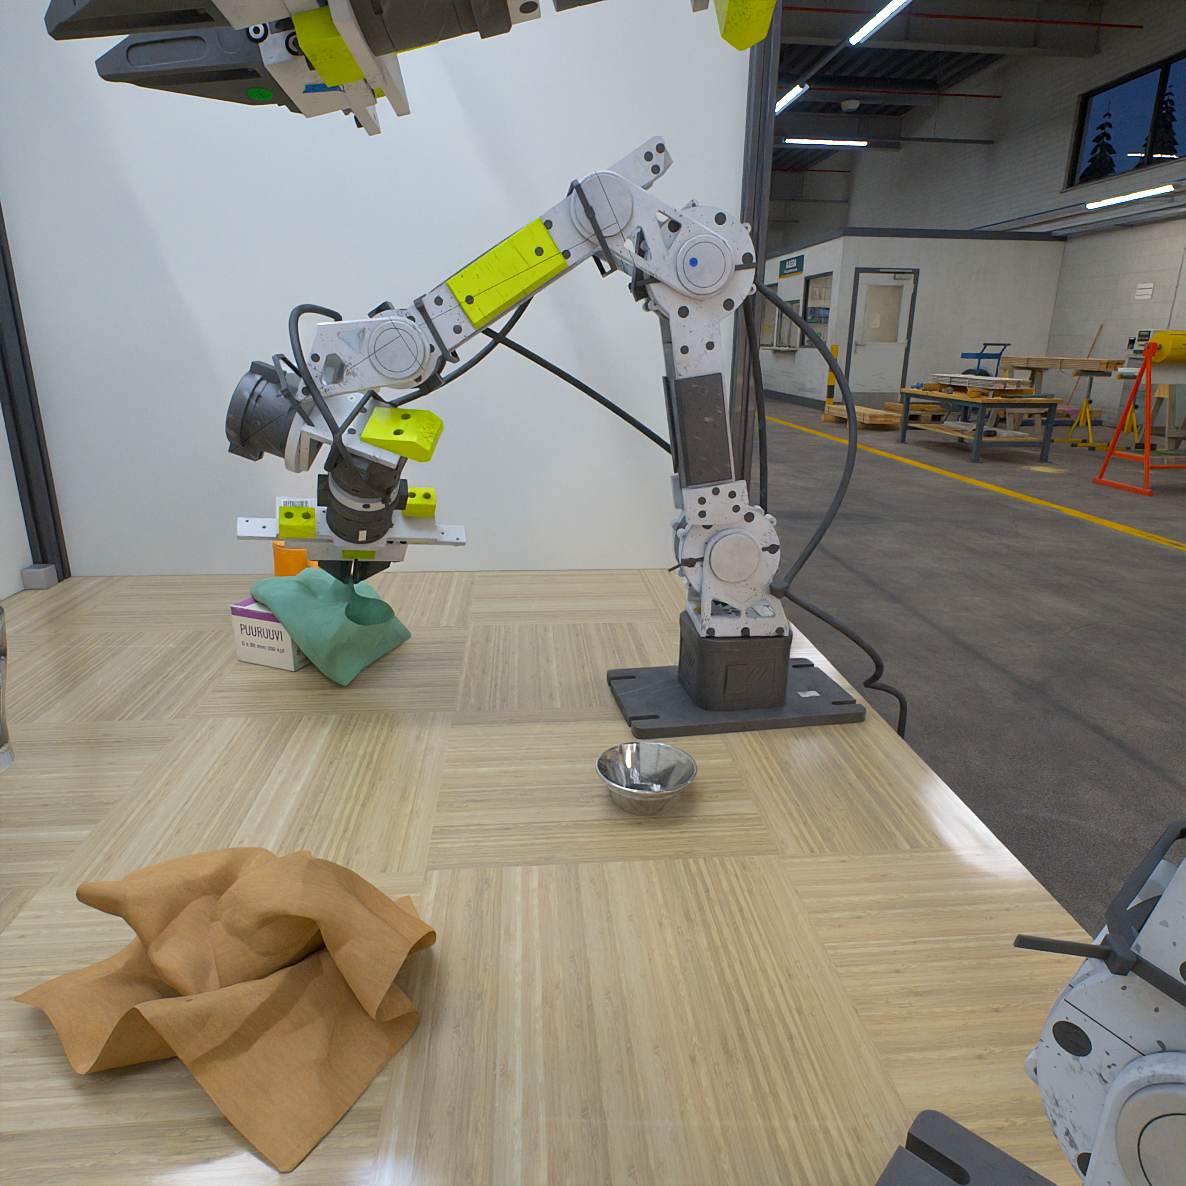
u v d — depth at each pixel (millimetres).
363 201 998
